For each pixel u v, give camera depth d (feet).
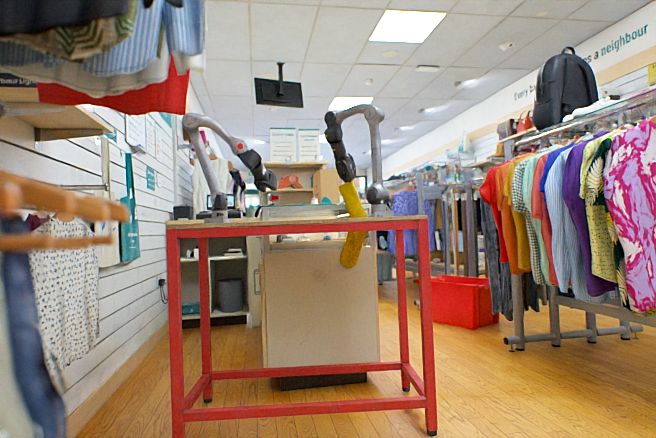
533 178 6.521
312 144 11.443
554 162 6.098
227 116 22.218
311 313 6.613
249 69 15.991
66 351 4.269
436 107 22.103
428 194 12.842
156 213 10.261
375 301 6.804
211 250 12.810
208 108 20.676
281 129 11.249
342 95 19.516
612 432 4.937
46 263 3.998
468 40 14.231
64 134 4.775
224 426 5.495
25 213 4.431
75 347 4.474
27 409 1.505
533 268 6.989
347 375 6.812
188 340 10.092
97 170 6.506
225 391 6.718
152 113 10.216
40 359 1.556
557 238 6.009
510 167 7.225
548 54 15.728
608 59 13.721
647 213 5.141
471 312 9.986
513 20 12.963
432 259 16.808
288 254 6.582
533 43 14.692
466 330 9.974
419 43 14.315
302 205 6.634
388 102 20.929
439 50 14.943
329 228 5.049
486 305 10.345
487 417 5.449
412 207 13.530
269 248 6.534
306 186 11.577
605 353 7.850
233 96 19.032
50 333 4.008
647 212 5.141
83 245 1.360
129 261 7.501
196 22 2.731
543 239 6.497
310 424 5.453
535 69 17.161
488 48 14.963
